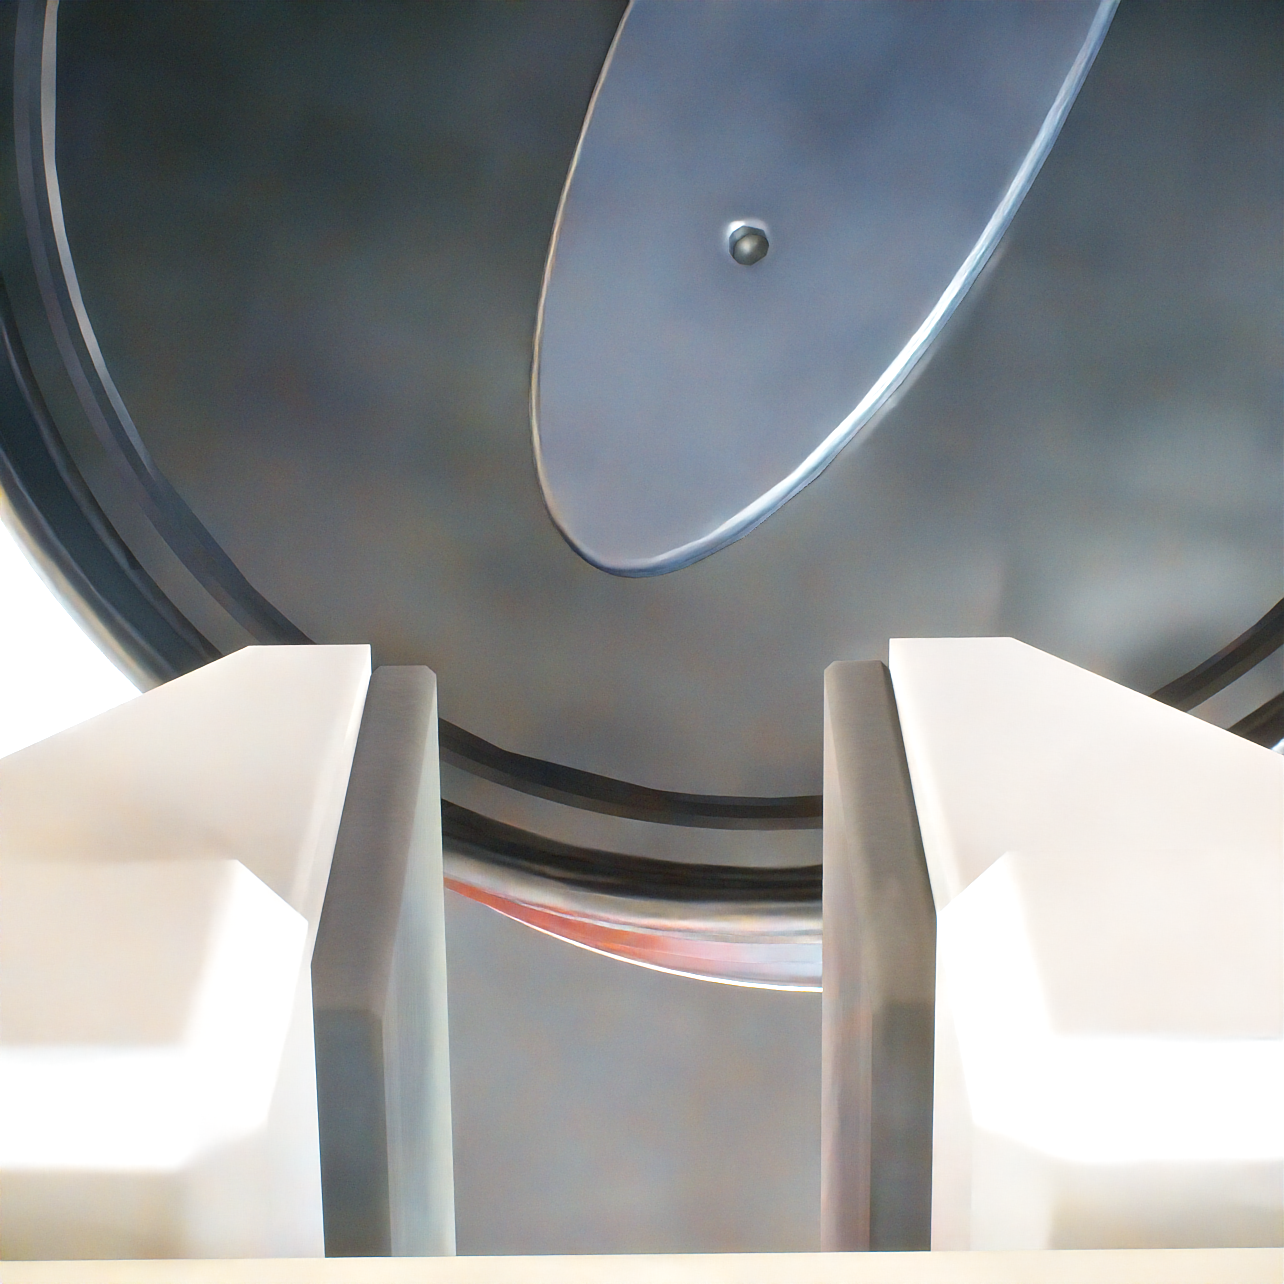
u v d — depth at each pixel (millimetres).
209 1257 67
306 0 169
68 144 170
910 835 93
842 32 163
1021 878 74
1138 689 159
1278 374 160
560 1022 331
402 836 93
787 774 161
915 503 162
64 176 170
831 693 103
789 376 161
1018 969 71
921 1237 85
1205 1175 66
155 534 166
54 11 171
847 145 162
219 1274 59
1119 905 73
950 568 161
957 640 105
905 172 162
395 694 103
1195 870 74
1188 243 161
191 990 69
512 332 166
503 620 164
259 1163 68
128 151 170
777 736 161
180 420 167
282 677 102
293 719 98
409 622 164
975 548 161
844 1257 59
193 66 170
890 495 162
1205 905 73
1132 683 159
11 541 288
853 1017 91
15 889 74
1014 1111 67
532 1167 330
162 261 169
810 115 163
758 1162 327
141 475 167
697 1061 329
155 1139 66
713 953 168
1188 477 160
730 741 161
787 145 163
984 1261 59
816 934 162
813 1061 327
